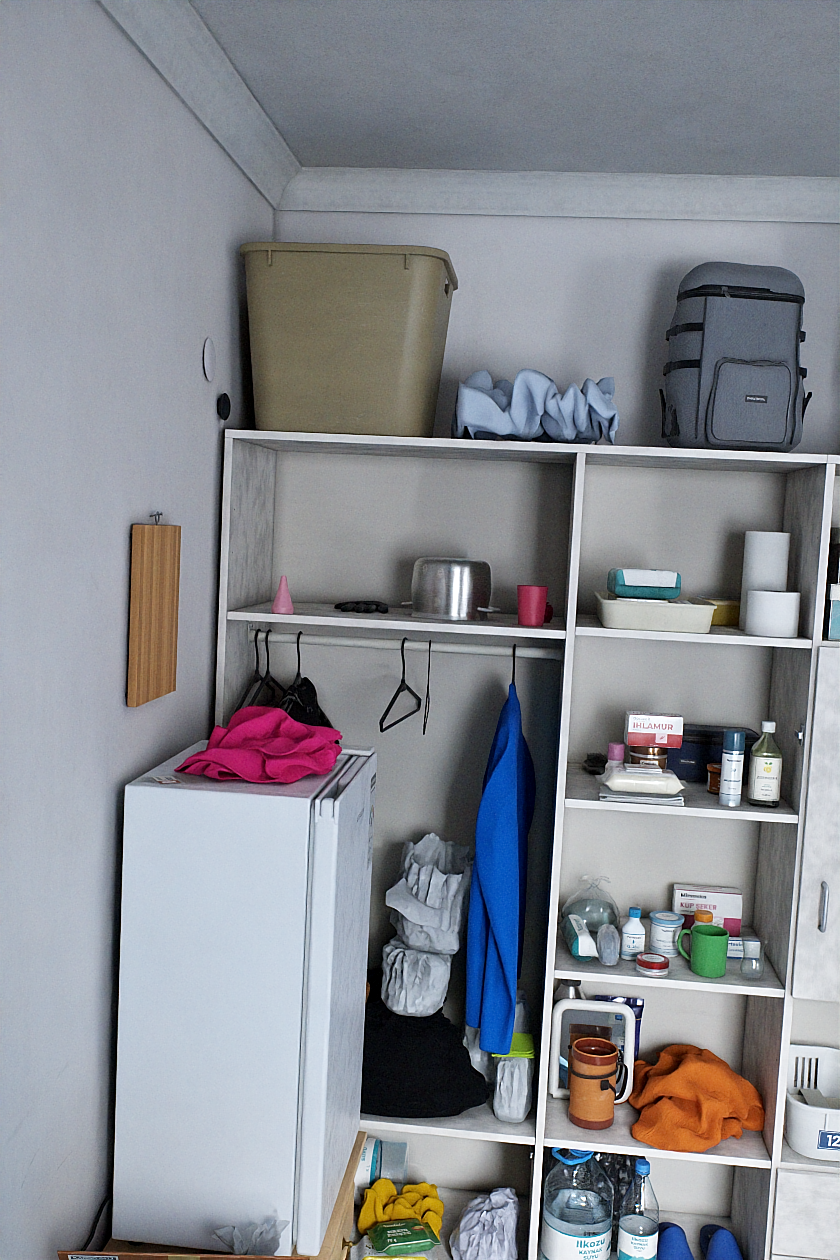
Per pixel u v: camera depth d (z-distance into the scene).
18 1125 1.864
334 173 3.052
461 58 2.294
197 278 2.520
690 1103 2.852
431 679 3.180
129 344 2.146
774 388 2.698
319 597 3.194
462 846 3.208
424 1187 3.097
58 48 1.780
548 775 3.169
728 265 2.729
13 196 1.664
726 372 2.687
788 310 2.734
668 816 3.144
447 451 2.840
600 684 3.135
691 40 2.159
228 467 2.739
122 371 2.119
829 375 3.035
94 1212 2.229
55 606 1.889
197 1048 2.174
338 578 3.184
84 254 1.921
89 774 2.075
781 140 2.670
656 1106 2.825
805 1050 3.067
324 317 2.690
